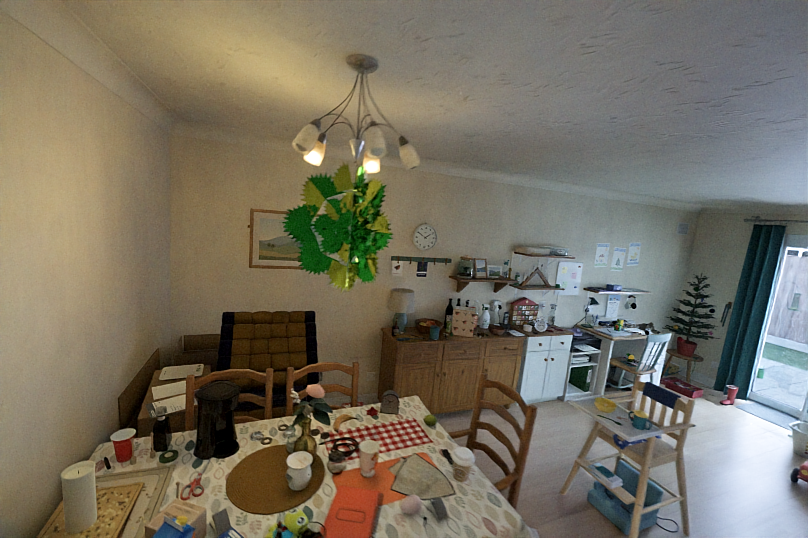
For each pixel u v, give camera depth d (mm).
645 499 2252
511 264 3525
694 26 867
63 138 1201
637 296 4542
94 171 1423
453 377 3182
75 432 1338
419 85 1414
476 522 1231
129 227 1804
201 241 2633
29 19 996
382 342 3278
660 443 2187
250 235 2728
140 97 1814
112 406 1664
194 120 2363
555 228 3853
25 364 1045
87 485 1027
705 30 878
